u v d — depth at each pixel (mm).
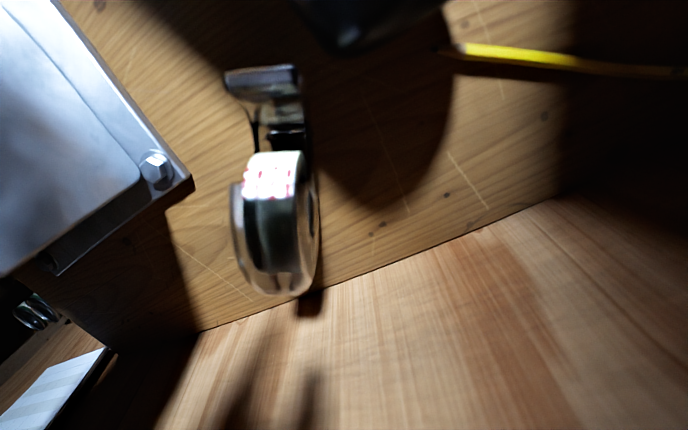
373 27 63
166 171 142
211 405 165
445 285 152
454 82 123
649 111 123
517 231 153
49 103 103
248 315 224
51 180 95
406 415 107
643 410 68
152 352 261
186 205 166
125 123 129
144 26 111
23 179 85
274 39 116
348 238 176
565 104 125
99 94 120
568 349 93
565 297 109
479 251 158
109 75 118
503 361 104
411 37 114
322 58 120
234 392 165
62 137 105
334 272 193
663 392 69
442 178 151
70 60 111
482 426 90
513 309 119
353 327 162
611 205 129
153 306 224
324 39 77
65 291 221
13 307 1724
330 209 165
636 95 119
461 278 150
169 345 255
